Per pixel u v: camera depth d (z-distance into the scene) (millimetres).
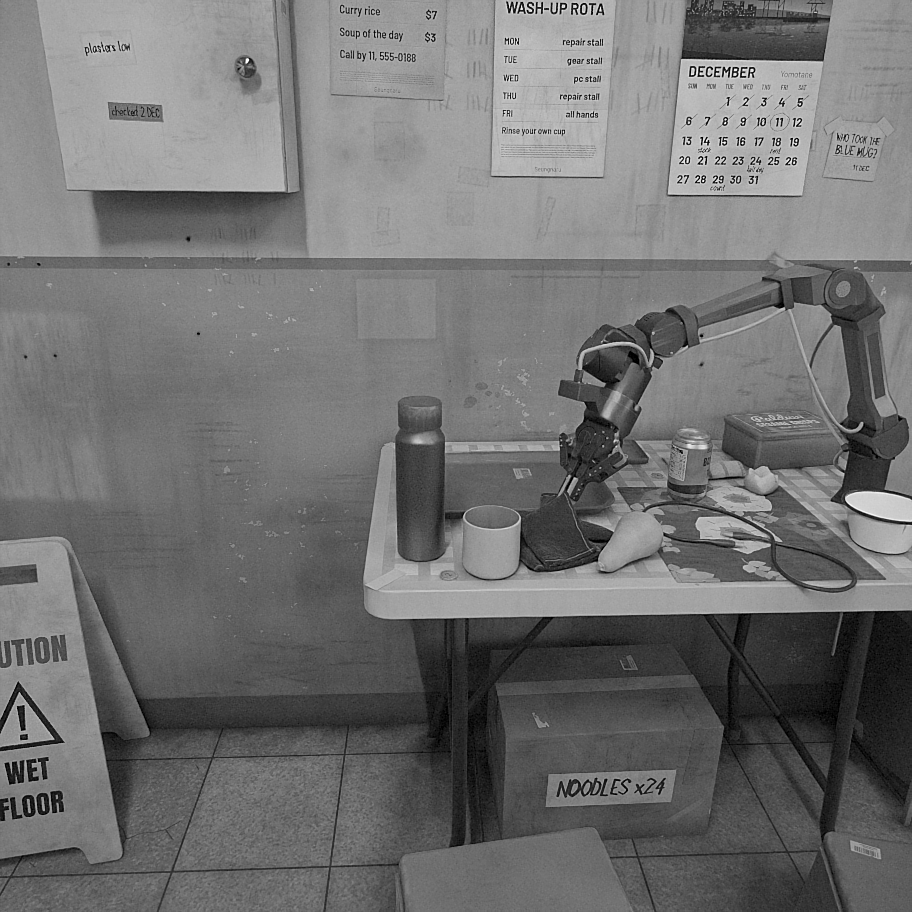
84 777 1433
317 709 1805
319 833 1525
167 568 1658
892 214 1463
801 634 1795
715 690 1839
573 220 1440
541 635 1763
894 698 1632
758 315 1521
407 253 1447
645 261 1473
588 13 1315
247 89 1200
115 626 1703
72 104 1196
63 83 1186
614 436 1092
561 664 1615
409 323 1494
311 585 1689
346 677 1779
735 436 1479
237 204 1402
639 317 1511
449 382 1540
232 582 1677
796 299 1116
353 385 1533
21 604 1384
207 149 1228
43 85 1319
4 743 1397
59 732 1416
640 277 1483
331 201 1408
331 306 1476
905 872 953
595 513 1237
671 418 1589
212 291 1455
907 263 1498
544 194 1421
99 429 1541
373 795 1620
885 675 1662
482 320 1499
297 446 1573
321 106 1351
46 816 1424
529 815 1475
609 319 1510
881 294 1517
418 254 1449
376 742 1771
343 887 1410
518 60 1336
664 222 1449
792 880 1433
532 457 1450
